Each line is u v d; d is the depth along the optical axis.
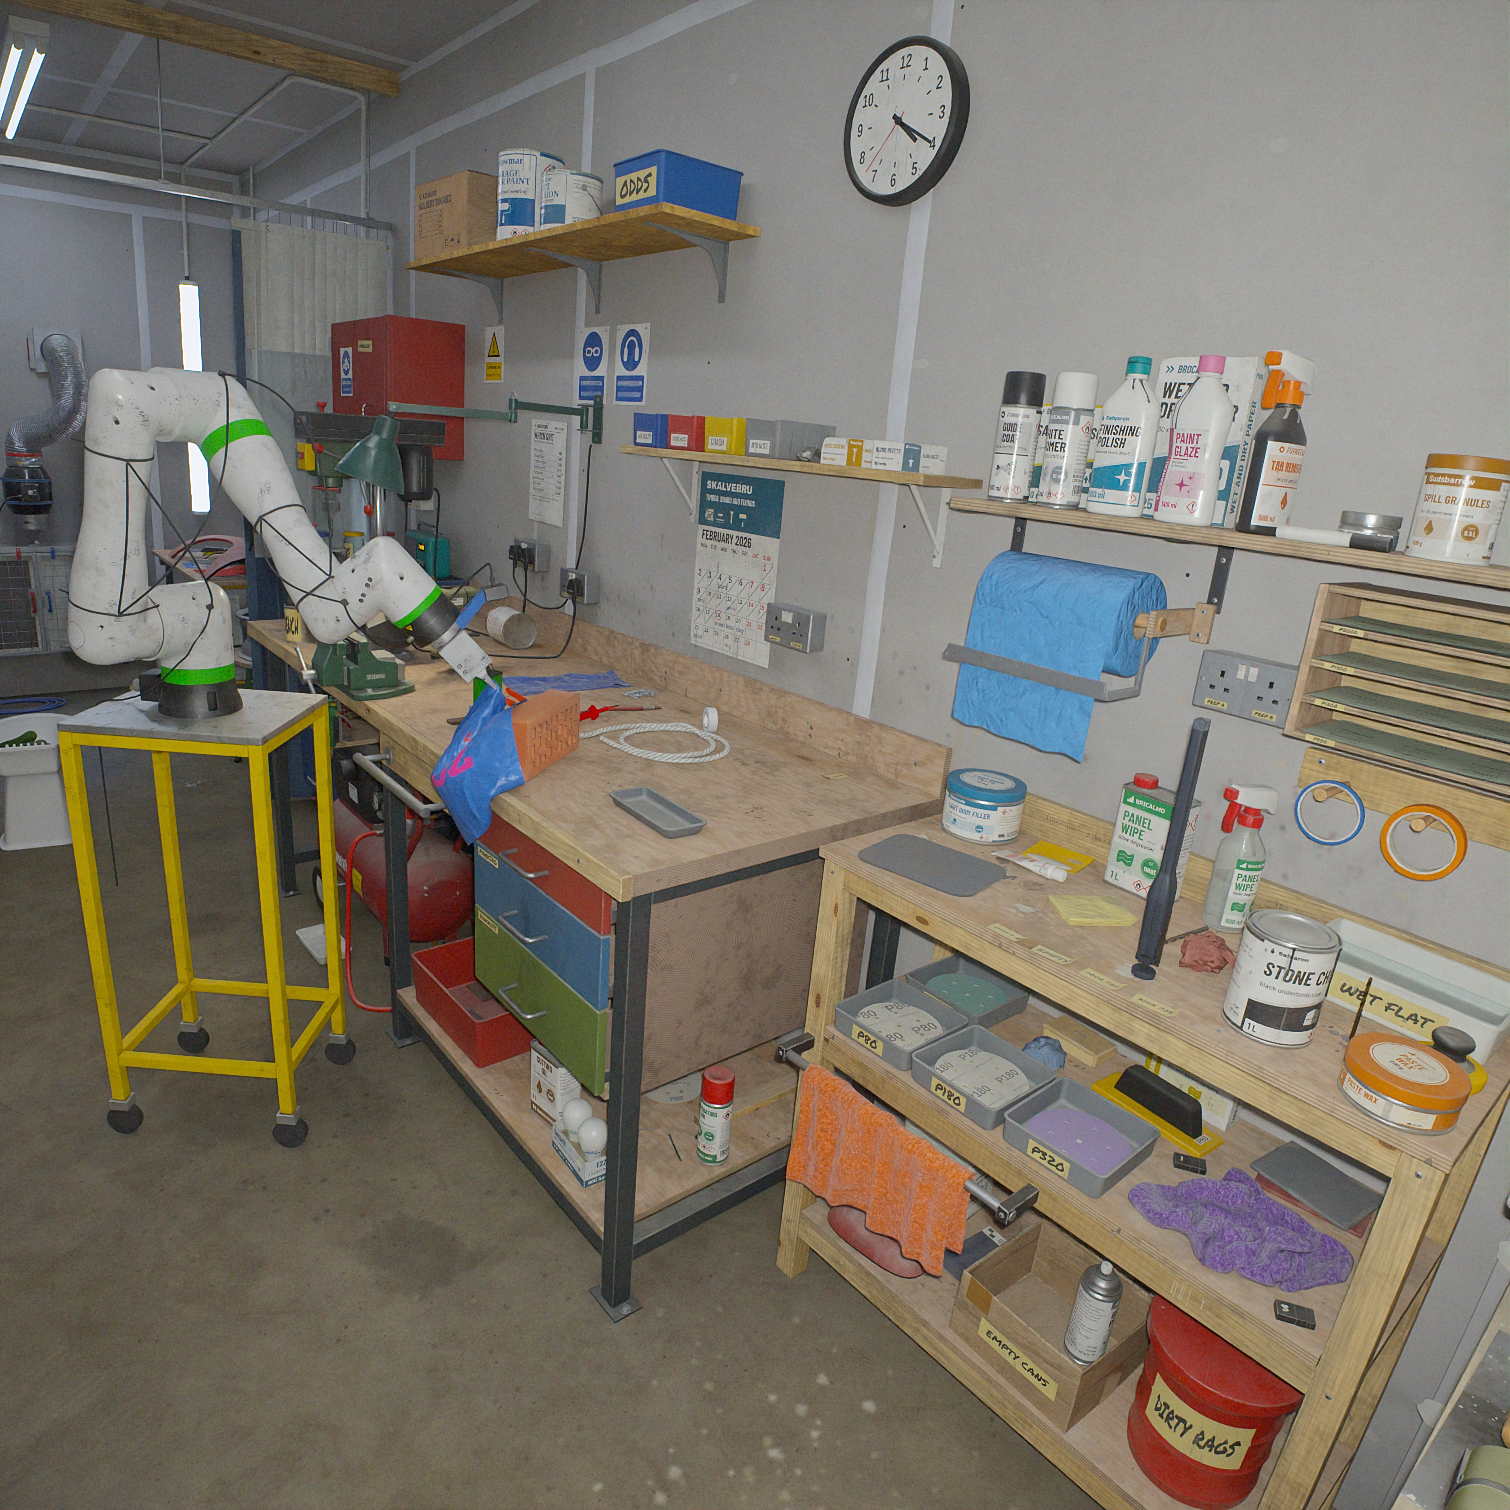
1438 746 1.211
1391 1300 1.019
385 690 2.243
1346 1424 1.403
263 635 2.797
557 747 1.900
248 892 3.168
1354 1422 1.393
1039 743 1.485
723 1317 1.764
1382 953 1.313
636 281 2.441
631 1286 1.814
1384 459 1.253
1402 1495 0.767
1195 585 1.475
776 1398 1.613
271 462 1.692
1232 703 1.410
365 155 3.614
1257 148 1.311
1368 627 1.151
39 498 4.588
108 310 4.761
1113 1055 1.656
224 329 5.124
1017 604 1.504
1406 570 1.093
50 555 4.760
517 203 2.469
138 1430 1.439
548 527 2.936
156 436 1.645
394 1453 1.457
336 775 2.957
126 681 5.310
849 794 1.872
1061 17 1.496
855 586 2.015
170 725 1.814
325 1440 1.464
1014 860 1.601
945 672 1.867
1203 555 1.459
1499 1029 1.087
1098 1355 1.513
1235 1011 1.160
